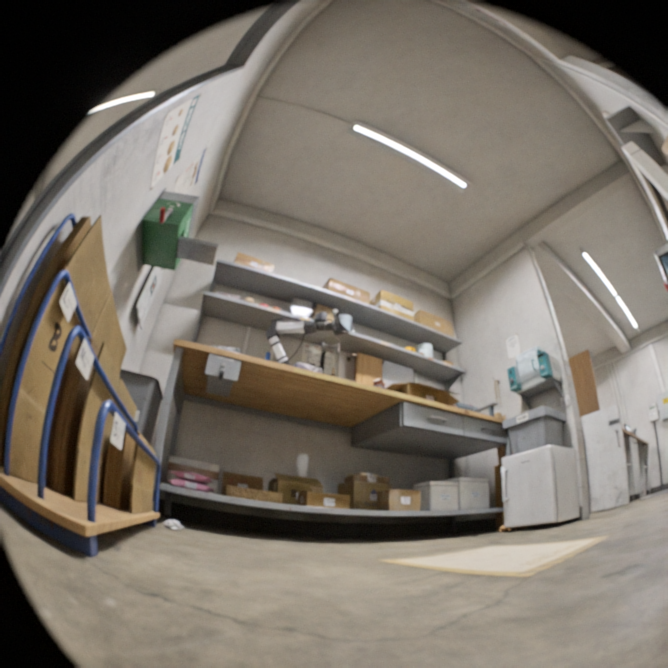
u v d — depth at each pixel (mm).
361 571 709
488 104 1562
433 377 3166
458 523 2800
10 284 173
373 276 3206
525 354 2448
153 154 664
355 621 315
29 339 255
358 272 3113
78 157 232
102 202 505
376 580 595
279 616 303
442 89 1492
